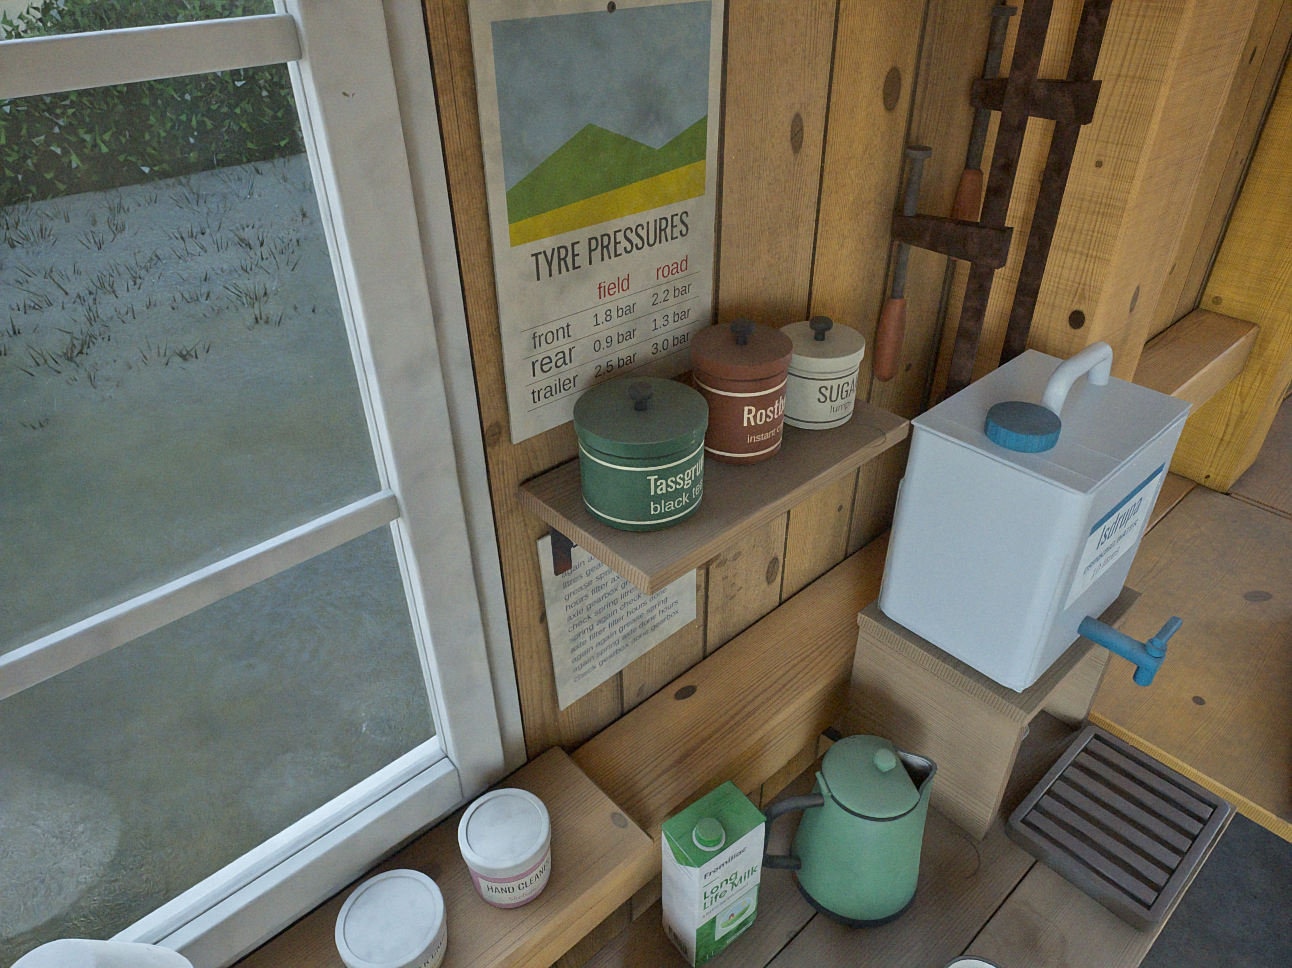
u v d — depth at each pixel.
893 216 1.029
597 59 0.657
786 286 0.939
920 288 1.133
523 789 0.946
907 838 0.928
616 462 0.689
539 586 0.874
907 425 0.866
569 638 0.929
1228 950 1.745
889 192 0.999
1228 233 1.911
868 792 0.913
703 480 0.786
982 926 0.979
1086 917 0.985
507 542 0.817
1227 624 1.754
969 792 1.043
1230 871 1.882
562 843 0.892
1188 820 1.050
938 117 1.000
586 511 0.750
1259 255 1.884
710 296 0.854
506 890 0.814
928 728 1.053
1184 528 2.012
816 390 0.829
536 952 0.822
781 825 1.086
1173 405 0.925
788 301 0.953
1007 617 0.912
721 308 0.882
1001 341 1.151
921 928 0.977
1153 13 0.886
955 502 0.904
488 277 0.681
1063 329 1.083
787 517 1.155
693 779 0.991
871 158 0.950
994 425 0.862
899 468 1.313
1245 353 1.942
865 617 1.051
